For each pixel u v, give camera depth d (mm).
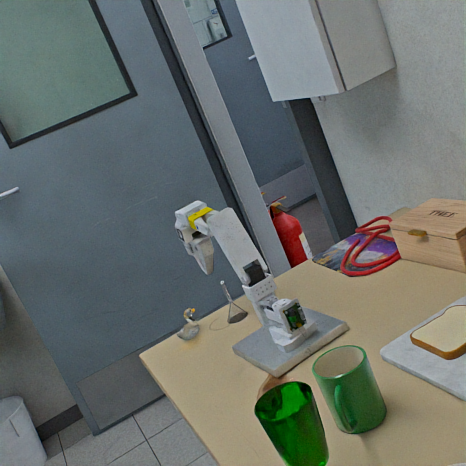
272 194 4555
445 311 1103
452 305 1139
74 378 2716
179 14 2657
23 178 2527
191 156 2708
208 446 1057
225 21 4268
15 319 2832
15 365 2859
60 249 2612
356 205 1934
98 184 2614
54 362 2916
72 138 2556
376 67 1450
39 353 2888
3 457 2641
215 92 2753
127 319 2741
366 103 1641
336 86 1425
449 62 1323
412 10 1349
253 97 4409
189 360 1360
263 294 1242
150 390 2823
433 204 1385
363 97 1641
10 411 2828
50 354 2670
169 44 2658
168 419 2678
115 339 2740
